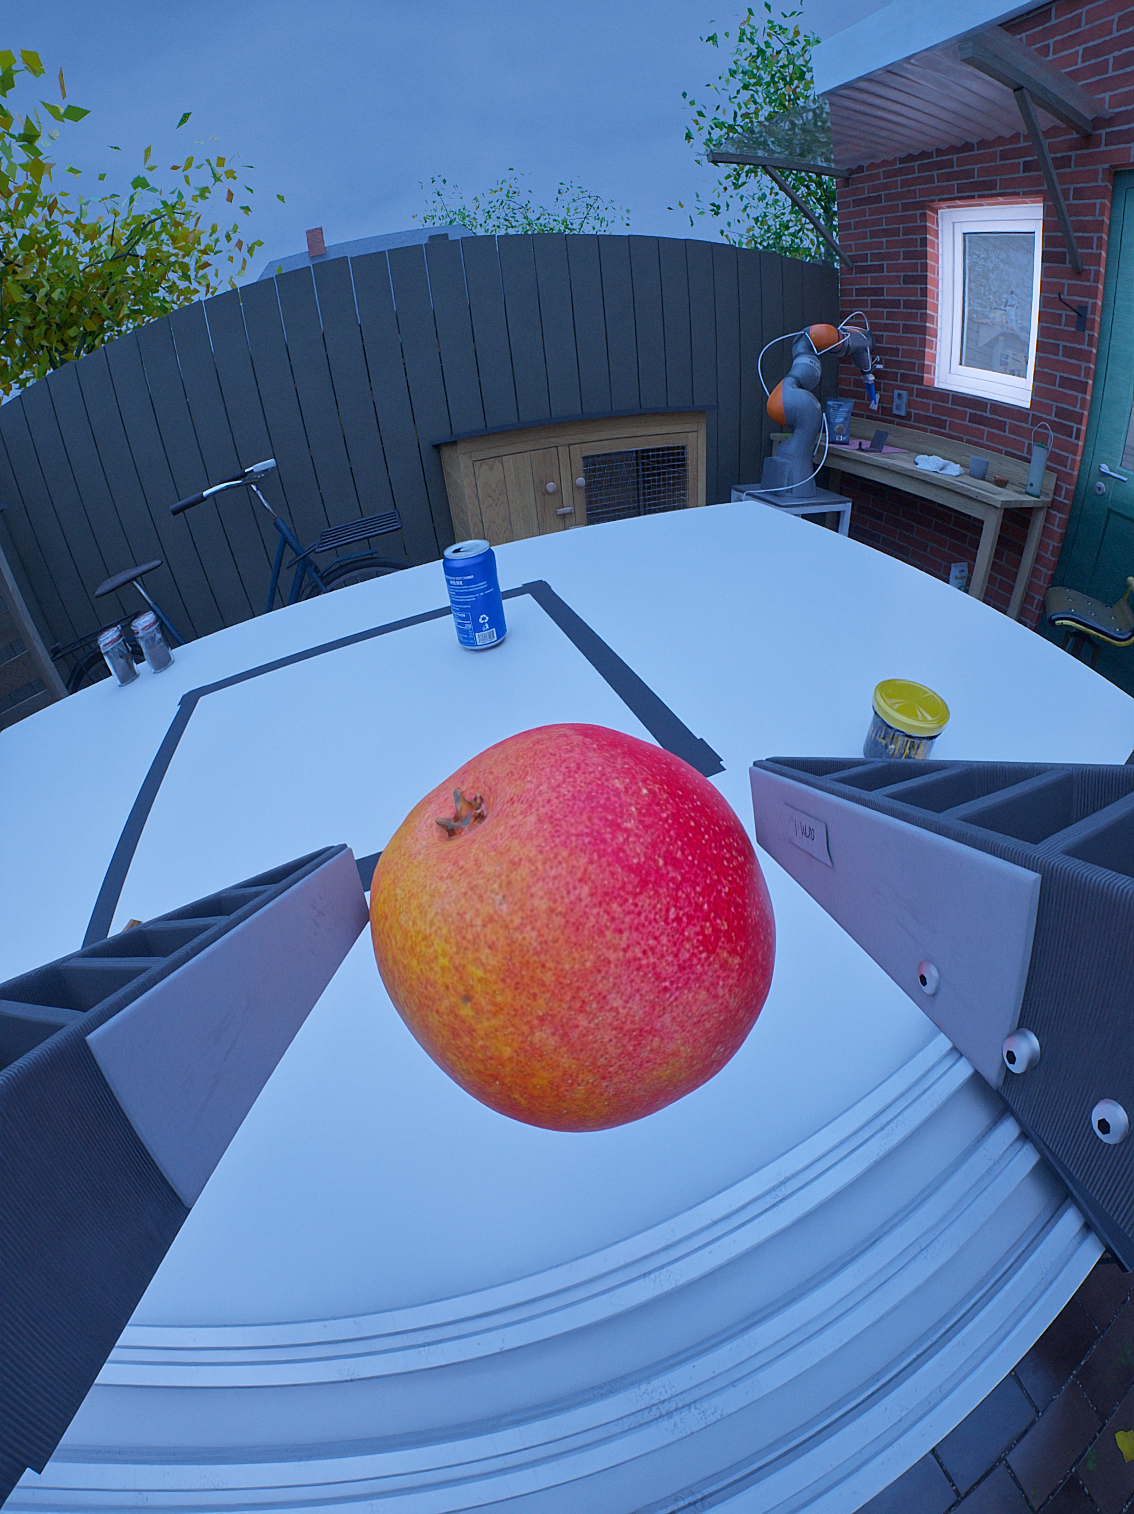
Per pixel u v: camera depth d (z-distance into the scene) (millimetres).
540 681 553
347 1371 112
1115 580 1270
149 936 54
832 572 730
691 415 1657
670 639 597
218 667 708
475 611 584
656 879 66
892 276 1639
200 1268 153
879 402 2092
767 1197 167
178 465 1548
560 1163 211
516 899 63
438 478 1993
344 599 844
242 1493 63
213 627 1950
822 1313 119
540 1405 115
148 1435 76
